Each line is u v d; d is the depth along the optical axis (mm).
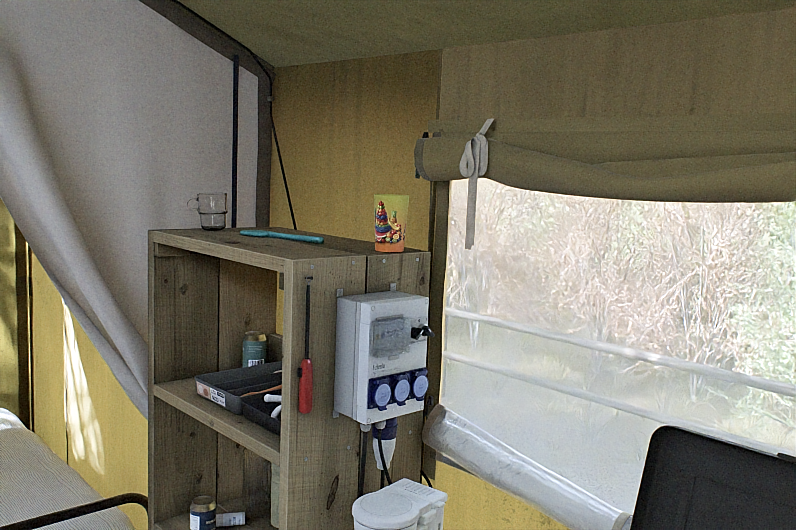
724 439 1290
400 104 1889
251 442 1637
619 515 1436
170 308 1994
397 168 1907
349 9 1724
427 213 1837
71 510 2284
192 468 2098
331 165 2106
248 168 2269
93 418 3567
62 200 1857
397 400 1546
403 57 1869
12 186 1848
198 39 2098
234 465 2196
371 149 1975
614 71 1441
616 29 1432
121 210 2043
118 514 2623
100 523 2520
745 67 1264
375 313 1497
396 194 1915
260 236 1878
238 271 2125
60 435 3919
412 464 1786
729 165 1246
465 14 1571
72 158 1948
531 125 1577
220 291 2094
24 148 1778
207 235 1872
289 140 2245
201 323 2062
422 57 1819
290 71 2223
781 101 1220
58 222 1849
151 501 2037
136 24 1985
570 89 1518
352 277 1589
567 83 1522
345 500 1654
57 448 3968
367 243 1844
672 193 1260
